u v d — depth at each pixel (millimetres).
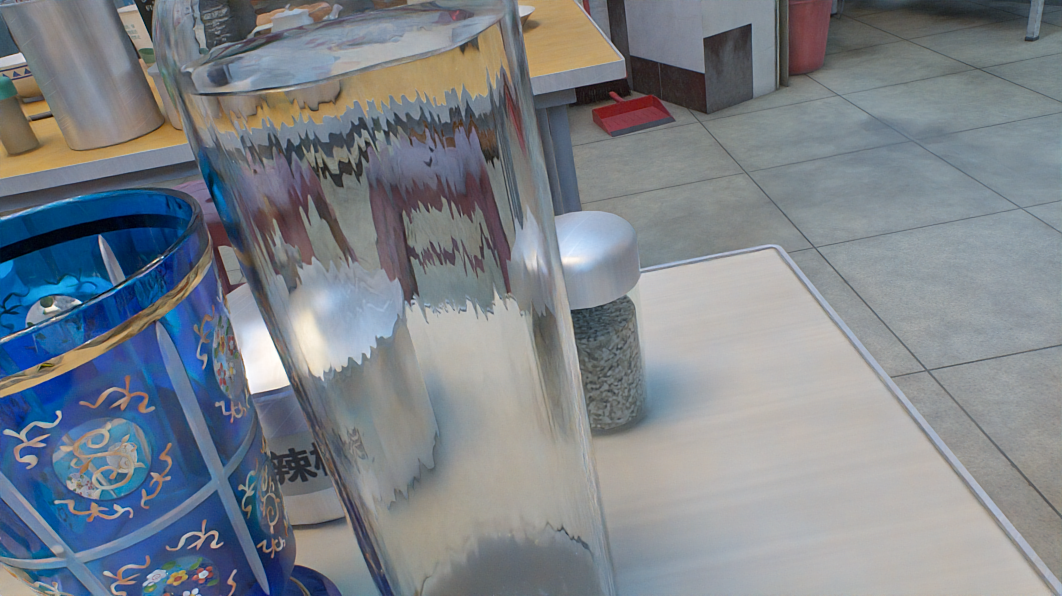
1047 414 1219
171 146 751
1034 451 1159
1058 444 1163
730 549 233
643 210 2114
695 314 347
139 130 804
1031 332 1398
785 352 312
